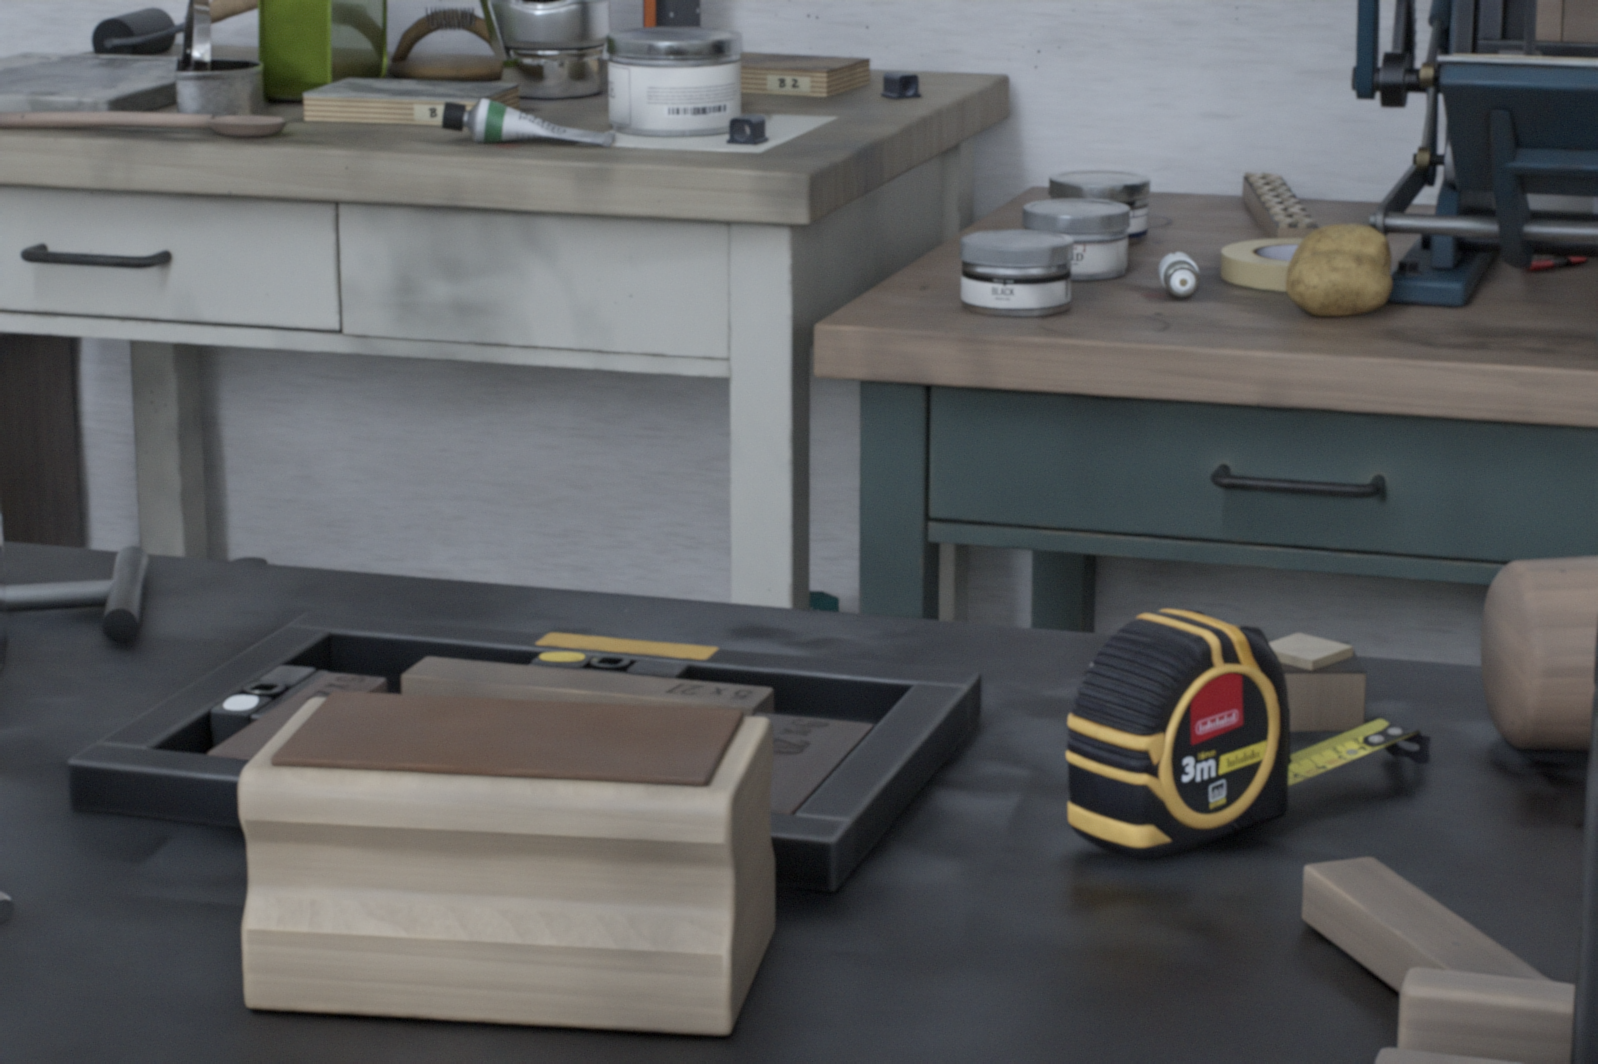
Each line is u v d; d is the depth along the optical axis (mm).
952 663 1139
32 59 2975
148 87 2791
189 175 2617
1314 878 898
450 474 3326
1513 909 917
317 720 866
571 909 835
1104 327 2422
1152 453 2424
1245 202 2958
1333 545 2402
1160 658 940
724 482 3243
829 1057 821
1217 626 951
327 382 3341
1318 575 3093
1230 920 909
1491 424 2348
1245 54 2998
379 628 1122
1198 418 2408
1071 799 958
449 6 3207
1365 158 2989
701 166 2499
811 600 3064
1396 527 2385
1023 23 3050
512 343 2616
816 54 3113
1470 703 1096
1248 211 2920
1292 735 1064
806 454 2603
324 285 2651
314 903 843
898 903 921
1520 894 928
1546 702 1020
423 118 2713
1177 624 951
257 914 843
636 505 3276
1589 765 571
